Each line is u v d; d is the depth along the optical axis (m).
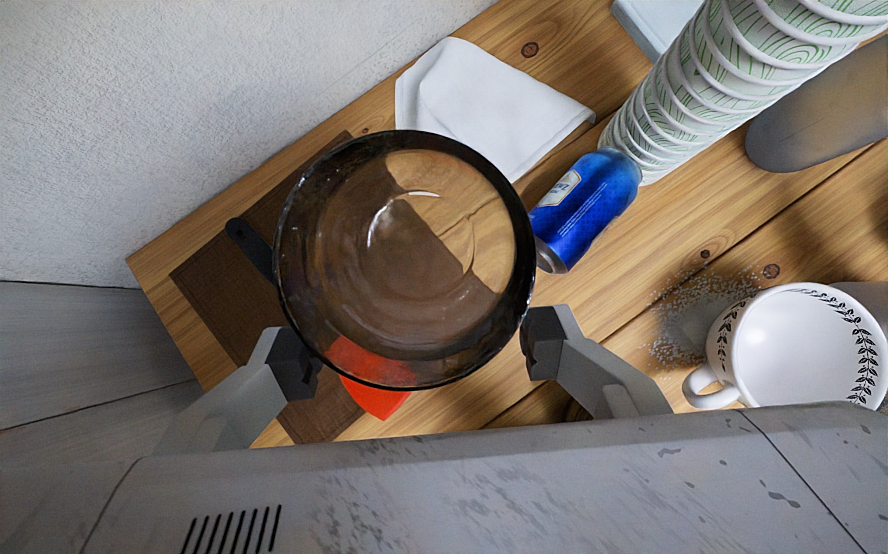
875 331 0.294
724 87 0.232
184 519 0.065
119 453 0.333
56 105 0.246
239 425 0.101
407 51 0.409
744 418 0.075
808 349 0.341
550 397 0.378
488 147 0.387
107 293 0.431
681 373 0.376
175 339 0.400
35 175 0.277
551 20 0.418
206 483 0.070
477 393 0.382
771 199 0.388
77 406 0.326
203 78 0.292
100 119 0.271
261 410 0.106
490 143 0.388
